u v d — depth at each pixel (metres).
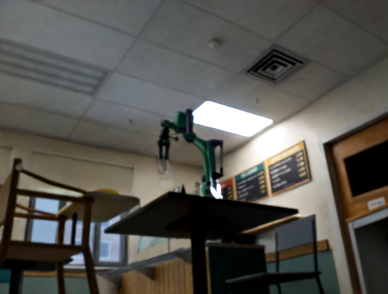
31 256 1.483
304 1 3.198
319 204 4.397
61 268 1.628
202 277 1.782
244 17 3.345
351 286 3.814
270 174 5.197
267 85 4.383
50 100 4.422
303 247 4.438
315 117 4.710
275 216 1.865
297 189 4.741
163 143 1.899
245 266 3.540
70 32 3.393
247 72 4.129
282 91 4.520
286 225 2.404
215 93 4.487
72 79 4.066
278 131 5.250
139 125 5.126
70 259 2.906
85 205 1.453
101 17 3.247
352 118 4.225
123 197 1.521
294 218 4.431
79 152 5.476
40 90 4.217
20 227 4.629
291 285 4.506
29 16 3.176
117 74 4.029
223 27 3.452
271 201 5.103
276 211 1.771
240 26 3.448
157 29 3.429
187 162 6.454
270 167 5.225
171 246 5.714
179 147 5.864
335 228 4.127
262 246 3.752
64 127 5.056
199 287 1.760
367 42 3.741
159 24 3.371
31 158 5.046
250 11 3.280
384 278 2.724
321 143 4.533
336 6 3.265
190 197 1.511
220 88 4.393
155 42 3.592
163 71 4.028
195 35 3.532
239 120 5.154
